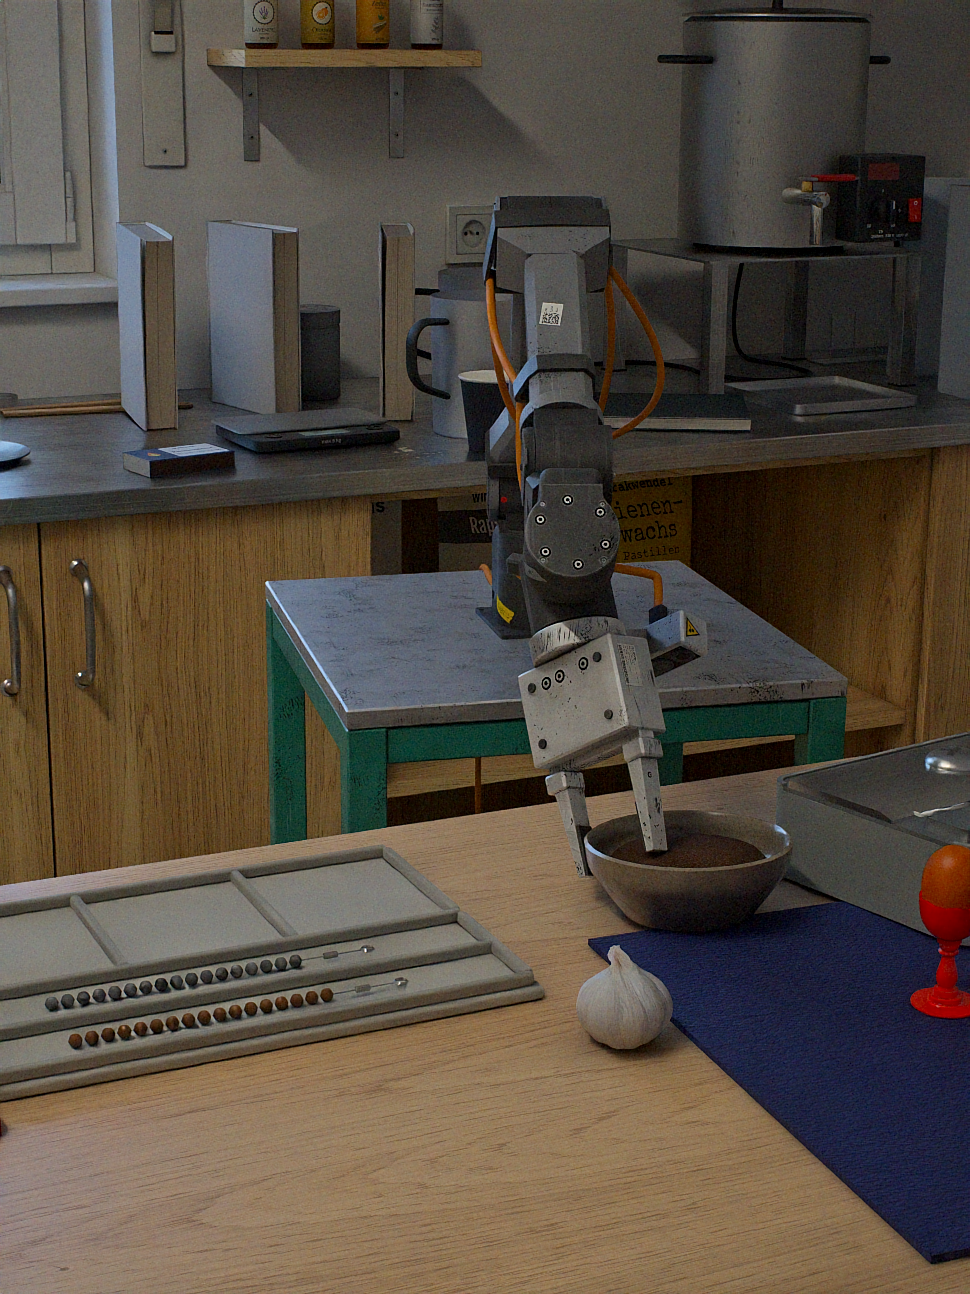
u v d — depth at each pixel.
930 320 3.215
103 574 2.438
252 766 2.572
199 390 3.067
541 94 3.214
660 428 2.777
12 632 2.365
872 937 1.312
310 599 1.973
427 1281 0.956
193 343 3.086
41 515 2.372
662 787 1.585
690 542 3.232
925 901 1.196
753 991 1.237
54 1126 1.088
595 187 3.288
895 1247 0.985
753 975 1.258
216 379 2.958
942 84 3.499
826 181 2.959
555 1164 1.055
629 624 1.897
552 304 1.517
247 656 2.535
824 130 2.990
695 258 2.987
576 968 1.277
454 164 3.184
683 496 3.212
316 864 1.404
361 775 1.667
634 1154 1.065
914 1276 0.962
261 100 3.042
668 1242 0.988
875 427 2.815
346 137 3.106
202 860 1.439
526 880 1.409
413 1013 1.201
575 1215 1.010
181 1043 1.149
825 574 3.138
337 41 3.066
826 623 3.149
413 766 2.746
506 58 3.178
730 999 1.226
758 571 3.303
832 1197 1.027
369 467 2.533
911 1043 1.174
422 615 1.922
